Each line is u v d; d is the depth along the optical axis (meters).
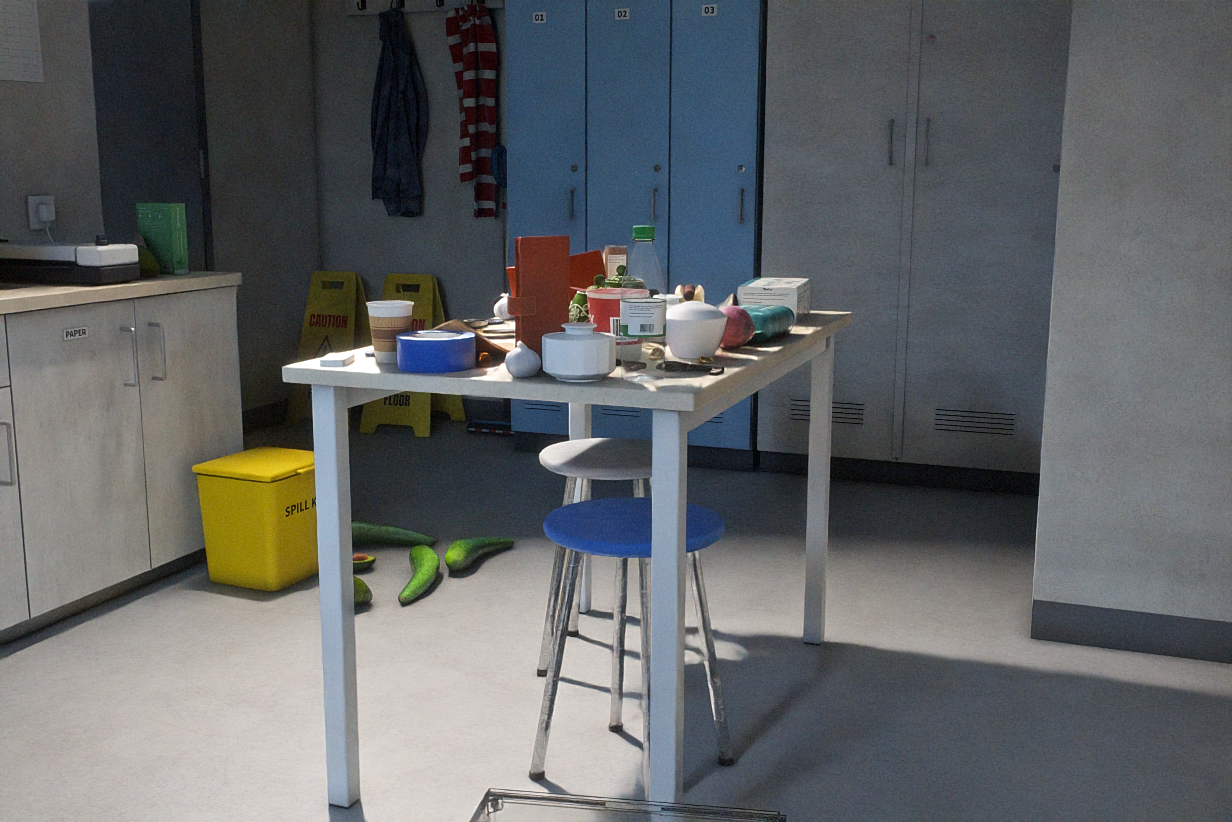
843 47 4.049
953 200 4.008
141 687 2.574
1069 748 2.314
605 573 3.308
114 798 2.121
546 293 1.900
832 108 4.093
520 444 4.740
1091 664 2.709
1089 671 2.671
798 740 2.341
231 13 4.806
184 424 3.200
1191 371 2.648
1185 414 2.666
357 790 2.103
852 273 4.158
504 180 4.921
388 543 3.537
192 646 2.795
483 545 3.413
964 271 4.032
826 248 4.174
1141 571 2.750
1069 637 2.825
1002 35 3.878
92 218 3.481
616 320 1.963
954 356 4.086
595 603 3.078
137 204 3.280
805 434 4.304
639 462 2.551
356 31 5.211
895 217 4.079
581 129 4.406
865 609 3.042
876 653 2.765
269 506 3.099
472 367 1.924
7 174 3.209
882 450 4.220
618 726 2.371
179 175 4.603
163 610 3.023
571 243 4.490
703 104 4.239
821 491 2.744
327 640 2.039
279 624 2.931
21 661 2.710
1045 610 2.834
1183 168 2.591
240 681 2.604
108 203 4.291
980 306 4.032
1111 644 2.796
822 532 2.759
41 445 2.776
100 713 2.451
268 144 5.065
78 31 3.392
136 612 3.009
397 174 5.057
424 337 1.965
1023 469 4.069
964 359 4.077
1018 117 3.900
